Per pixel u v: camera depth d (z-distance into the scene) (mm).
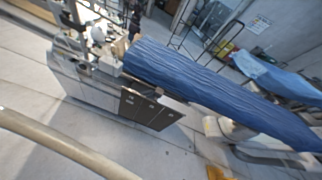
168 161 1122
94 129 1034
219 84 850
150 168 1021
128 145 1063
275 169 1683
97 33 630
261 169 1574
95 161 230
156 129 989
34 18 601
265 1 2991
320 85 2782
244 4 3209
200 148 1375
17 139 830
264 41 3602
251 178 1415
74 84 847
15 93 993
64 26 472
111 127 1103
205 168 1241
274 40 3535
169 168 1087
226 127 1144
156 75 636
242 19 3323
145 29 3150
